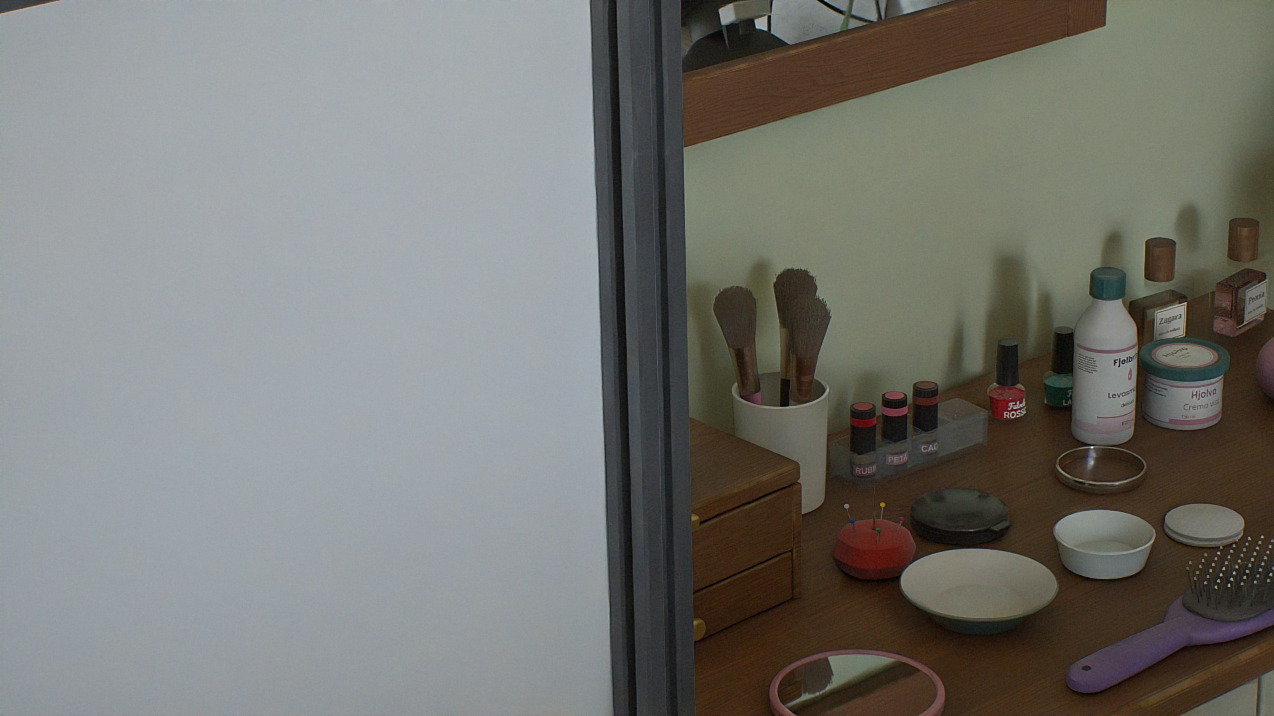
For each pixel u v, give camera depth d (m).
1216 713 2.075
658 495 1.447
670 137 1.387
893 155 2.385
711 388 2.332
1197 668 2.035
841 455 2.363
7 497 1.245
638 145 1.376
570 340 1.424
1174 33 2.556
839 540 2.167
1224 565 2.173
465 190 1.357
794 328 2.202
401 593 1.400
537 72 1.364
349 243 1.323
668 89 1.378
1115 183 2.564
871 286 2.411
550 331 1.414
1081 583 2.153
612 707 1.512
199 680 1.337
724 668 2.052
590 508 1.463
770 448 2.240
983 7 2.369
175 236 1.263
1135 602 2.125
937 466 2.340
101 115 1.223
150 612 1.309
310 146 1.295
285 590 1.354
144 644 1.312
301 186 1.297
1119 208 2.576
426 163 1.338
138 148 1.239
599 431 1.452
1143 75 2.547
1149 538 2.167
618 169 1.397
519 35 1.352
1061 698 2.002
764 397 2.294
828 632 2.095
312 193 1.302
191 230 1.267
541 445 1.430
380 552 1.384
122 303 1.255
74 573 1.278
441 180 1.346
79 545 1.275
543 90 1.370
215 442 1.306
